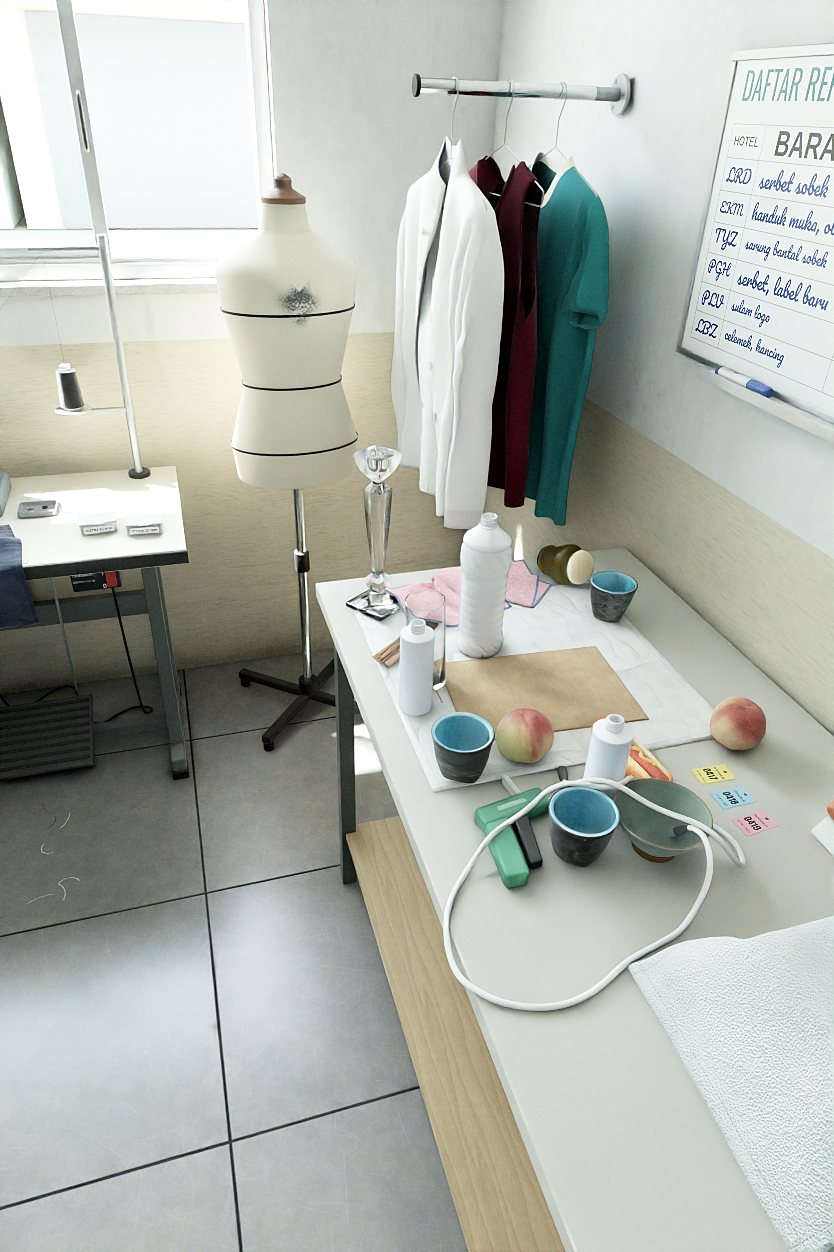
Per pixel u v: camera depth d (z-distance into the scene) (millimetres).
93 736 2374
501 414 1783
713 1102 790
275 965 1859
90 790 2309
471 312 1501
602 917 977
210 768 2402
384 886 1835
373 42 2033
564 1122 777
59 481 2253
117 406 2305
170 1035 1712
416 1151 1537
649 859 1052
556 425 1759
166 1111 1583
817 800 1159
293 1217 1439
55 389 2235
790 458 1310
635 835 1006
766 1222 712
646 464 1713
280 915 1974
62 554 1895
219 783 2350
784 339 1259
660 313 1597
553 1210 728
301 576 2407
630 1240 697
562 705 1317
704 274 1421
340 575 2806
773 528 1368
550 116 1914
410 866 1886
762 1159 743
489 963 920
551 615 1560
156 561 1929
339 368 2099
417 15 2030
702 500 1545
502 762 1201
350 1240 1413
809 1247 690
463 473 1696
